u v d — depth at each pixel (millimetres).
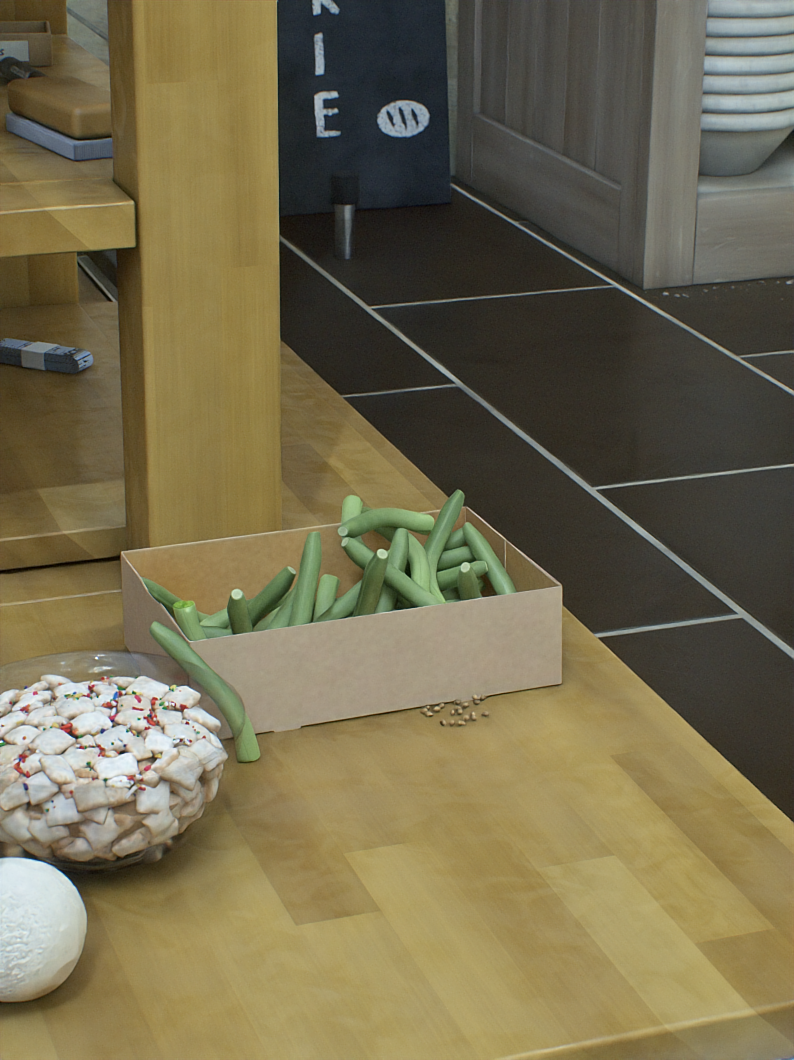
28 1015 1006
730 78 2633
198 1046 985
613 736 1264
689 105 2577
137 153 1332
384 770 1224
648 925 1080
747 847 1150
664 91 2560
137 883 1112
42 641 1375
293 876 1120
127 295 1398
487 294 2616
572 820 1174
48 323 1907
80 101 1444
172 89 1323
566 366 2365
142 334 1372
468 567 1268
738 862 1136
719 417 2217
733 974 1042
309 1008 1013
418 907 1094
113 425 1667
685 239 2634
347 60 2929
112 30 1355
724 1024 1012
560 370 2352
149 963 1046
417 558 1344
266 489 1431
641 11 2559
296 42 2902
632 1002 1020
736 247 2659
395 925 1078
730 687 1653
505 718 1283
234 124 1343
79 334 1879
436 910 1091
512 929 1076
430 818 1175
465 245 2821
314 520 1564
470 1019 1006
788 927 1080
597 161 2737
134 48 1310
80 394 1733
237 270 1375
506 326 2498
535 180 2898
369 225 2910
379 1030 998
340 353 2400
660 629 1748
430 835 1159
